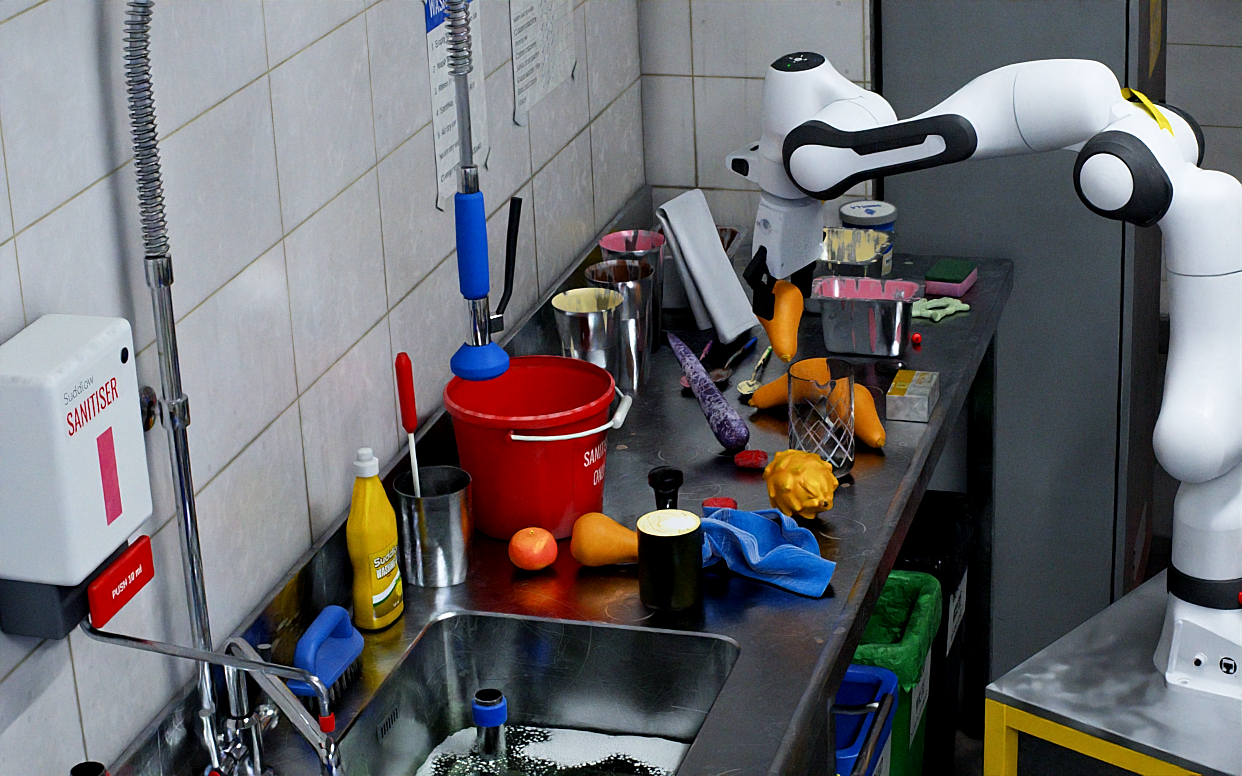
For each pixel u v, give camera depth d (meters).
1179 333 3.004
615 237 3.971
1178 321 3.002
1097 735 3.053
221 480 2.861
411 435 3.186
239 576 2.923
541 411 3.474
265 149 2.916
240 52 2.833
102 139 2.534
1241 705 3.074
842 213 4.227
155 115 2.541
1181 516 3.092
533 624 3.145
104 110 2.534
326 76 3.072
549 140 3.922
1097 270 4.302
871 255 4.161
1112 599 4.900
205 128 2.761
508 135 3.735
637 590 3.199
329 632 2.963
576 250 4.093
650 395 3.806
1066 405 4.407
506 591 3.213
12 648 2.422
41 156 2.417
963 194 4.323
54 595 2.359
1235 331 2.973
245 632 2.910
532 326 3.850
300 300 3.043
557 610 3.157
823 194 3.158
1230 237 2.944
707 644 3.084
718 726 2.866
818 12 4.260
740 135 4.381
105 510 2.380
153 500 2.698
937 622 4.049
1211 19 5.999
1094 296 4.320
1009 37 4.200
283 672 2.401
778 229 3.310
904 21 4.243
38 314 2.433
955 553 4.170
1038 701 3.116
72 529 2.322
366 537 3.079
